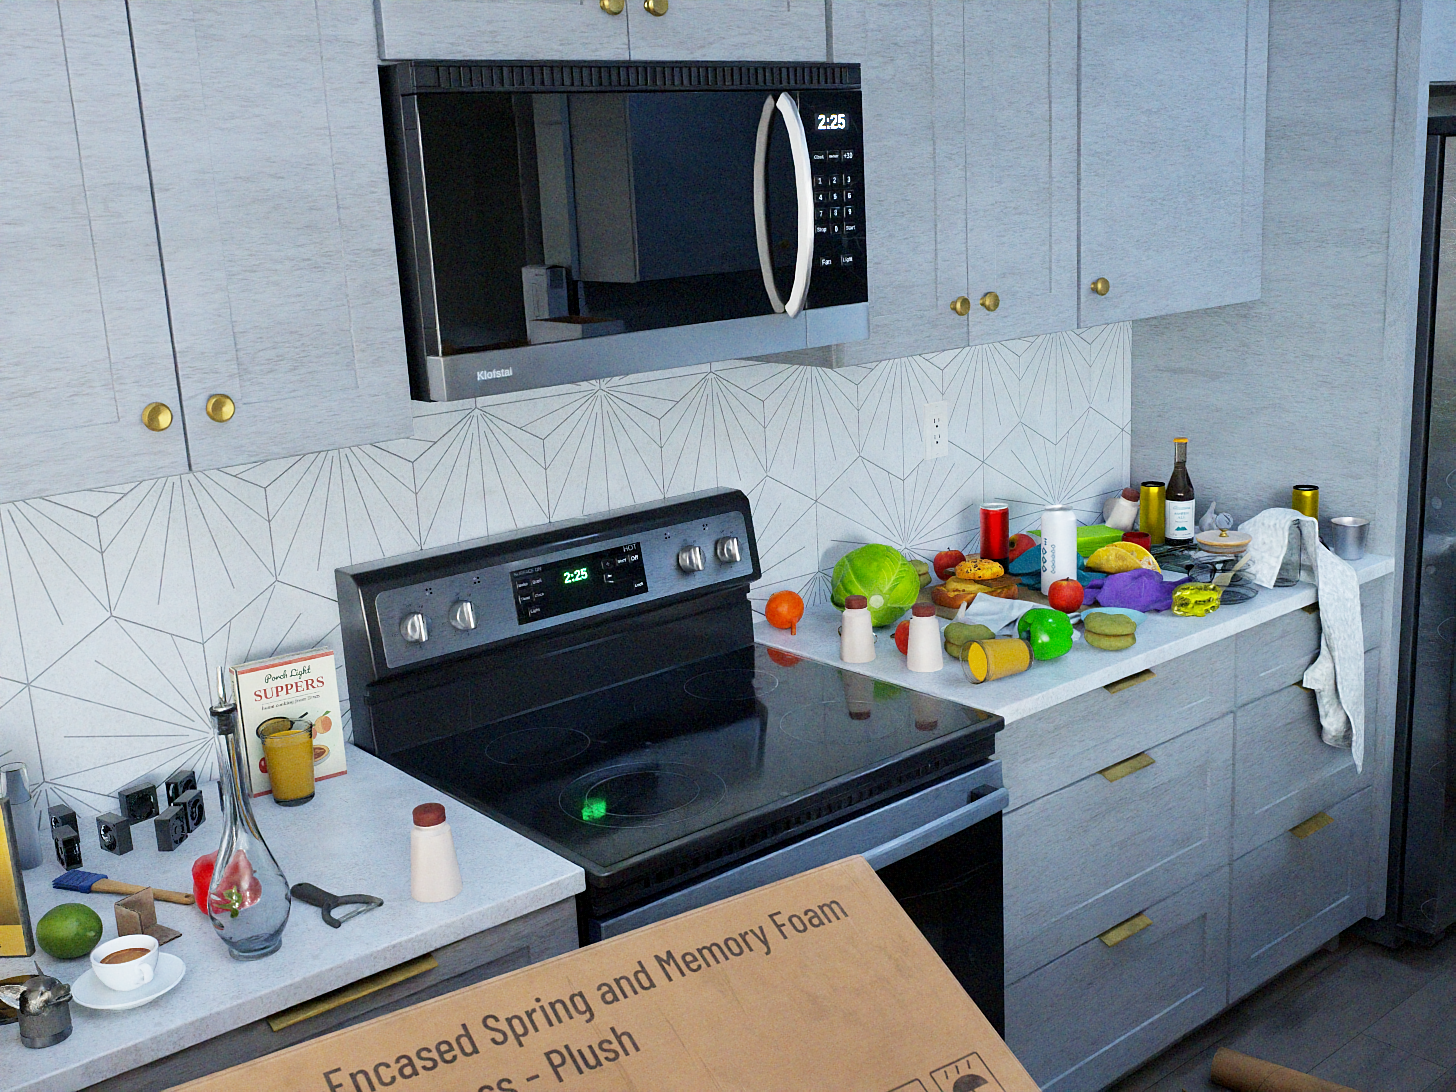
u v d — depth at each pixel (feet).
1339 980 10.822
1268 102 10.346
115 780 7.106
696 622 8.881
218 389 6.055
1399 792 10.740
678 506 8.701
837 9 7.797
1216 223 10.210
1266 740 9.723
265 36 5.988
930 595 9.885
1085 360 11.223
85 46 5.555
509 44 6.647
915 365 10.091
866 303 7.912
